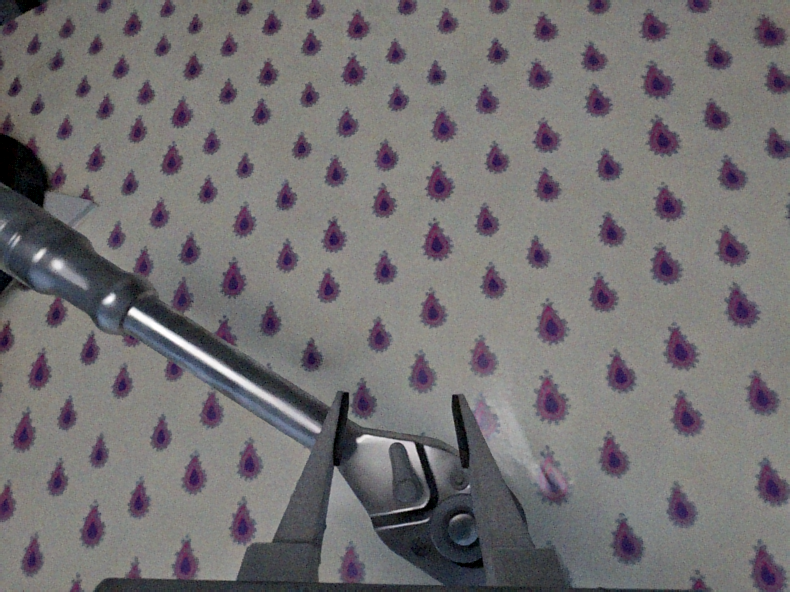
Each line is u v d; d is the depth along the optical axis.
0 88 0.425
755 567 0.229
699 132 0.293
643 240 0.282
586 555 0.243
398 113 0.338
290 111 0.356
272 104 0.362
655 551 0.238
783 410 0.245
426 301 0.296
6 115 0.414
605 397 0.262
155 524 0.290
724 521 0.236
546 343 0.276
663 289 0.272
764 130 0.286
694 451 0.247
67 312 0.345
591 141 0.305
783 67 0.294
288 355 0.304
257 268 0.325
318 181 0.335
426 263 0.303
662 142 0.296
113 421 0.314
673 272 0.273
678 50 0.311
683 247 0.276
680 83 0.304
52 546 0.298
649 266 0.277
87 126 0.392
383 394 0.286
